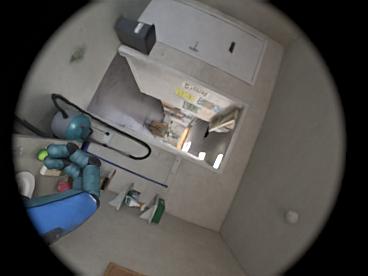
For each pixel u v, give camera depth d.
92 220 1.148
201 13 2.151
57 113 1.377
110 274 0.718
